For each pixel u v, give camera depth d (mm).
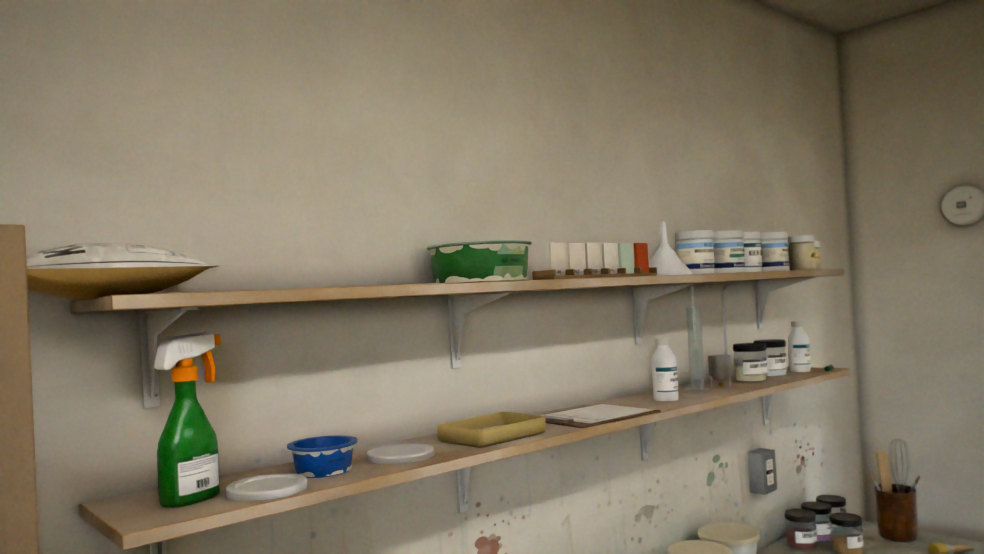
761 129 2264
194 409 1015
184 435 996
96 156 1070
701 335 2013
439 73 1477
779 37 2360
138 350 1095
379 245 1370
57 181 1036
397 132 1406
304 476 1082
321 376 1283
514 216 1590
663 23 1965
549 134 1670
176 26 1151
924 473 2462
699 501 1974
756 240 1927
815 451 2391
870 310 2576
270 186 1238
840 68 2628
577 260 1498
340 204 1321
